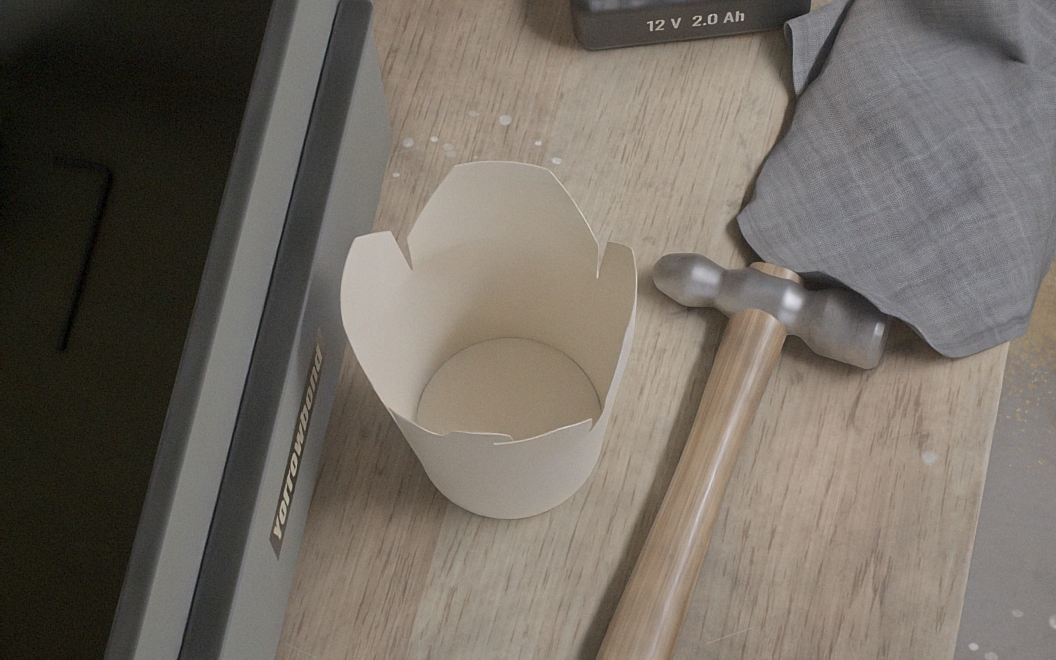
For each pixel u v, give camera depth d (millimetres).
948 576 970
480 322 1001
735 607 968
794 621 964
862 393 1005
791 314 997
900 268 1026
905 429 998
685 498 965
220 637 836
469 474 922
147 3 1021
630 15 1051
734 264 1033
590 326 973
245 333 868
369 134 983
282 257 897
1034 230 1037
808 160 1044
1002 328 1014
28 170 1057
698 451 974
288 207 911
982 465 990
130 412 1006
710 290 1007
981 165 1035
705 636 963
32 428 1004
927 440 995
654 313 1025
